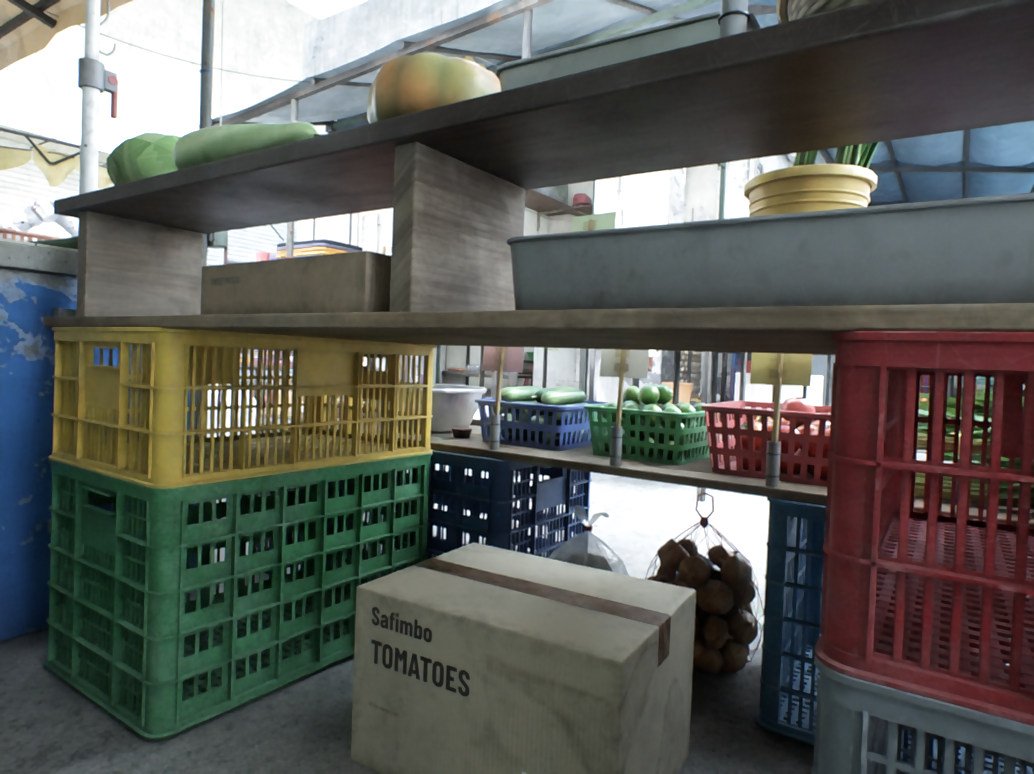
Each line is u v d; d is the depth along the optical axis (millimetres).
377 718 939
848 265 490
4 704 1080
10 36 4071
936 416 435
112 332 1056
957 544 428
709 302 548
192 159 974
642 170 794
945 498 1016
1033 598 614
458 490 1447
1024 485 409
